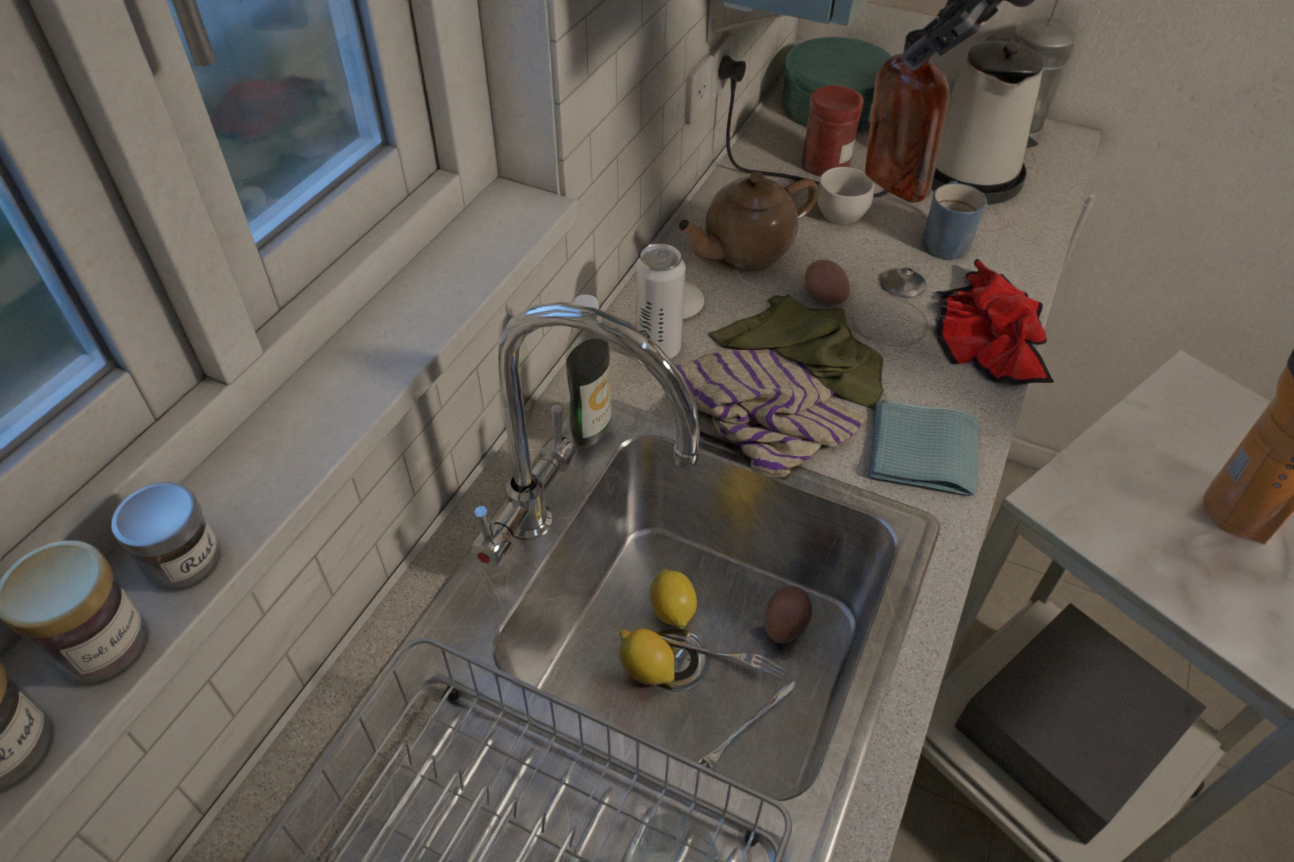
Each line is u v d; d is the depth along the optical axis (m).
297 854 0.897
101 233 0.747
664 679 1.190
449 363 1.021
